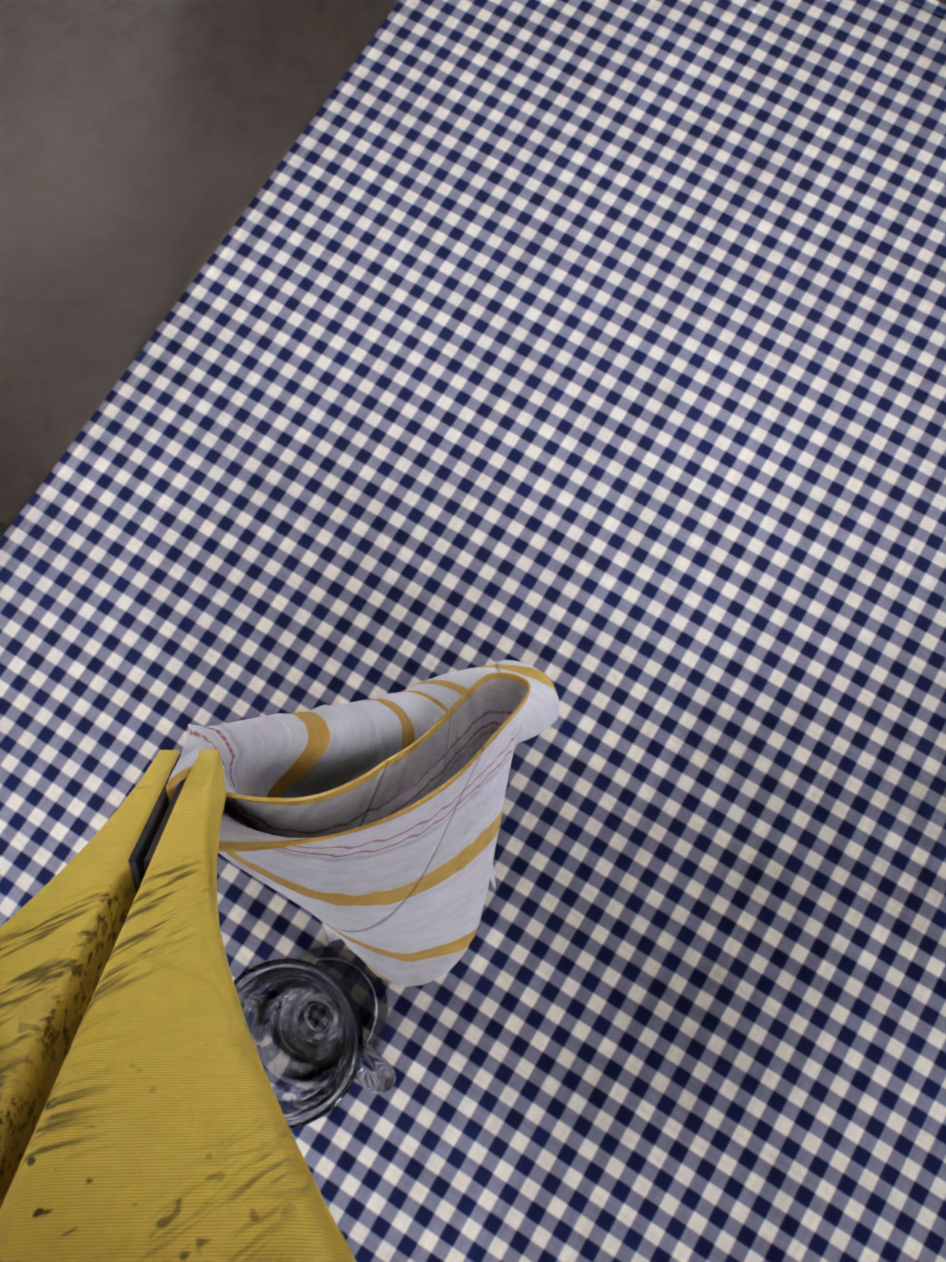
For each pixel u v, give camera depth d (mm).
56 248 1671
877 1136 536
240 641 608
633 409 635
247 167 1695
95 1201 107
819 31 694
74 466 637
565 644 601
